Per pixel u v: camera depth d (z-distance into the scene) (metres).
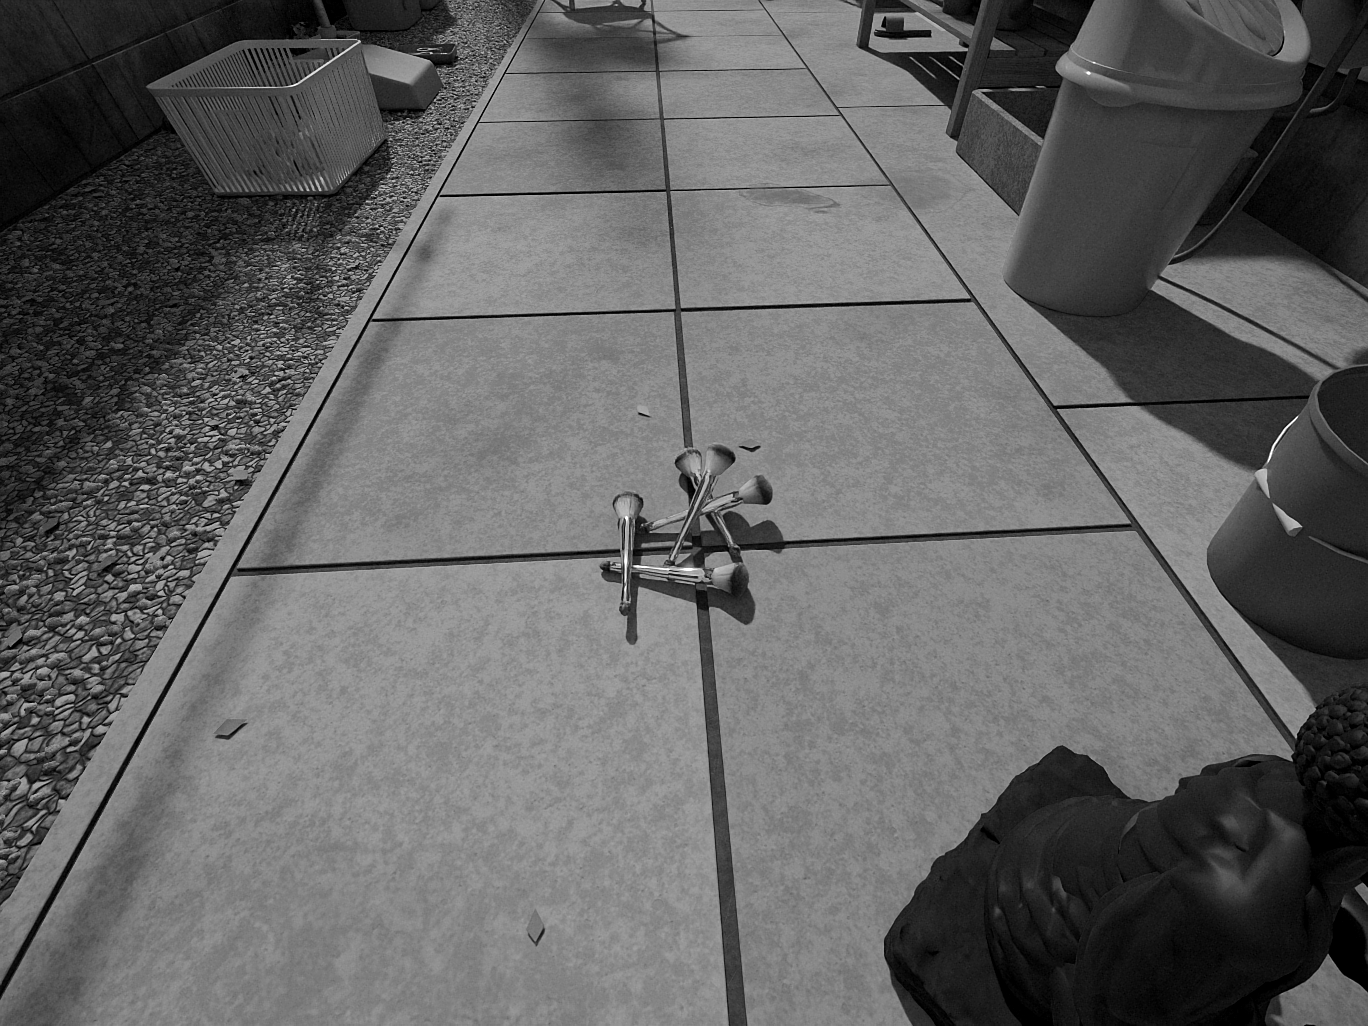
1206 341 1.121
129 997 0.490
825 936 0.518
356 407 0.993
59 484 0.879
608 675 0.678
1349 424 0.707
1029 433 0.951
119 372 1.061
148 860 0.556
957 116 1.826
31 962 0.505
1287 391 1.021
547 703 0.656
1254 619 0.717
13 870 0.553
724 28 2.908
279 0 2.568
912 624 0.721
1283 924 0.284
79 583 0.764
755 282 1.267
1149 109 0.919
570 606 0.738
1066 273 1.135
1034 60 1.732
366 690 0.666
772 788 0.598
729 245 1.380
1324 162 1.320
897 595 0.749
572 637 0.710
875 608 0.736
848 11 3.182
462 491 0.866
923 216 1.485
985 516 0.836
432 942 0.515
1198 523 0.826
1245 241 1.396
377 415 0.979
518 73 2.373
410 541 0.805
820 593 0.751
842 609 0.735
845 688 0.667
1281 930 0.283
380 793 0.595
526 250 1.364
